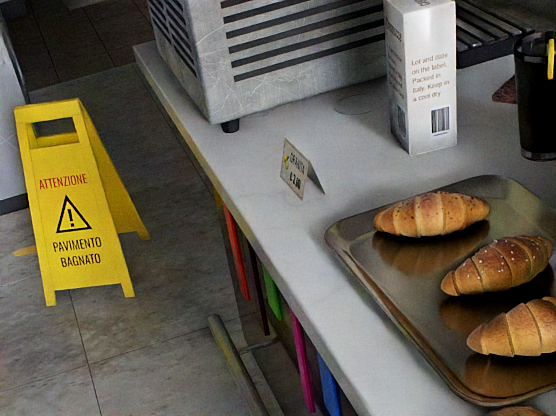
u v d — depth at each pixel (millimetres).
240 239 1922
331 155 1291
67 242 2746
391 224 1058
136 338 2626
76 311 2800
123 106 4066
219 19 1275
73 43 4927
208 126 1450
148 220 3178
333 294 1021
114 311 2760
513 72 1396
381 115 1363
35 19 5435
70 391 2487
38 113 2584
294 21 1306
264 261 1150
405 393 869
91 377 2521
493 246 945
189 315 2669
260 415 1936
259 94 1359
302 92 1376
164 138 3706
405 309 967
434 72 1171
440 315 948
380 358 917
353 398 907
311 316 996
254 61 1325
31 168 2657
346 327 968
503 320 856
